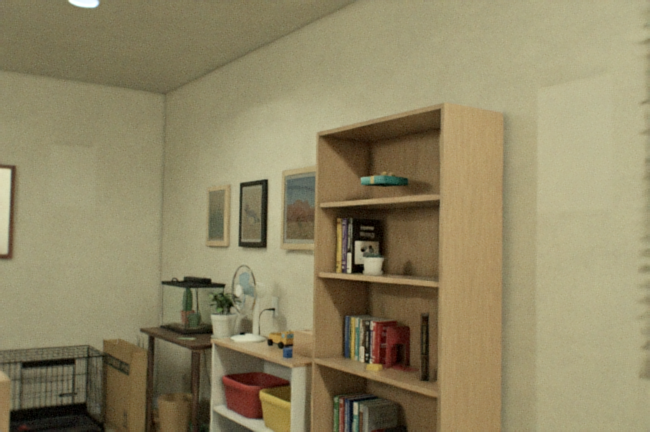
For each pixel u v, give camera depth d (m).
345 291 3.016
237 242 4.296
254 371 3.831
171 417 4.281
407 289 2.858
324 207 2.956
